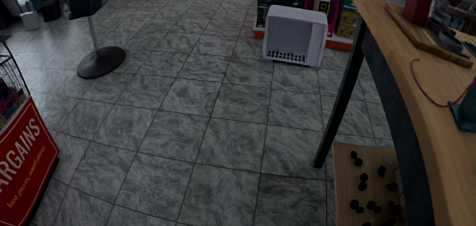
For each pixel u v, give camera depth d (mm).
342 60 2080
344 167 1062
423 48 498
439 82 413
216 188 1222
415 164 403
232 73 1881
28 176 913
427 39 510
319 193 1211
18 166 843
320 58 1890
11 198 795
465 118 320
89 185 1168
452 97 381
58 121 1477
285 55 2041
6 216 773
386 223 838
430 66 454
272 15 1740
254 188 1229
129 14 2709
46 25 2846
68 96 1665
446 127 322
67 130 1426
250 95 1713
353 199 930
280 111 1615
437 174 269
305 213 1134
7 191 777
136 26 2457
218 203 1165
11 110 814
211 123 1525
